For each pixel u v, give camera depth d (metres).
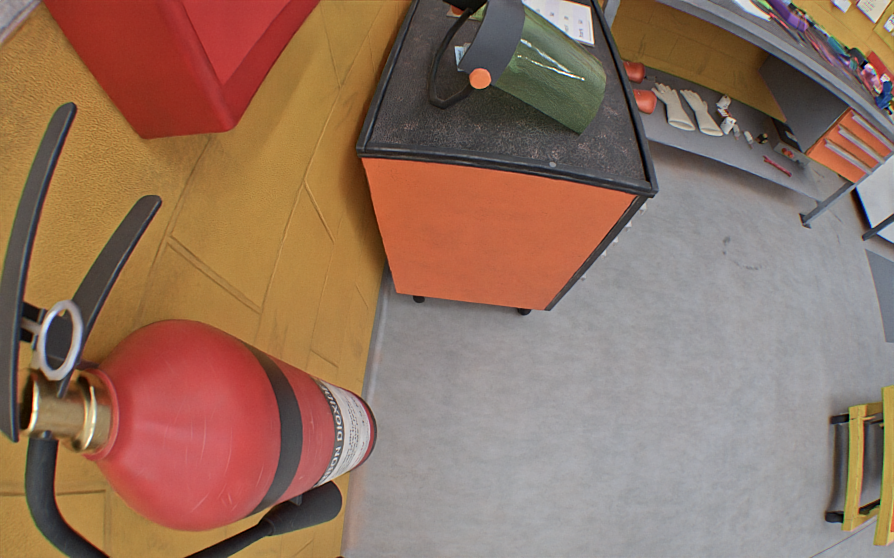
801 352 1.198
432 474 1.076
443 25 0.673
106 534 0.156
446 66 0.614
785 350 1.205
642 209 0.595
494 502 1.042
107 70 0.129
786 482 0.986
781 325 1.249
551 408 1.152
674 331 1.246
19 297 0.071
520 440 1.116
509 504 1.039
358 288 0.915
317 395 0.304
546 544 0.985
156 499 0.129
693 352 1.214
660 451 1.085
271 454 0.182
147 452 0.124
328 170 0.595
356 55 0.610
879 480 0.881
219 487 0.148
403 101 0.576
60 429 0.086
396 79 0.599
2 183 0.091
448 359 1.211
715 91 1.545
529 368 1.201
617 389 1.172
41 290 0.128
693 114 1.441
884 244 1.474
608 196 0.555
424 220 0.710
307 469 0.248
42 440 0.079
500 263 0.843
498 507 1.036
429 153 0.522
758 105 1.596
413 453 1.100
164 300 0.249
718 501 0.996
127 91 0.147
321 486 0.447
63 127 0.080
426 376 1.190
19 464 0.098
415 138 0.544
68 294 0.149
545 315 1.268
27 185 0.076
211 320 0.321
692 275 1.332
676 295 1.299
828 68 0.656
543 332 1.246
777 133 1.360
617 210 0.585
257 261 0.405
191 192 0.266
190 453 0.139
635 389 1.170
